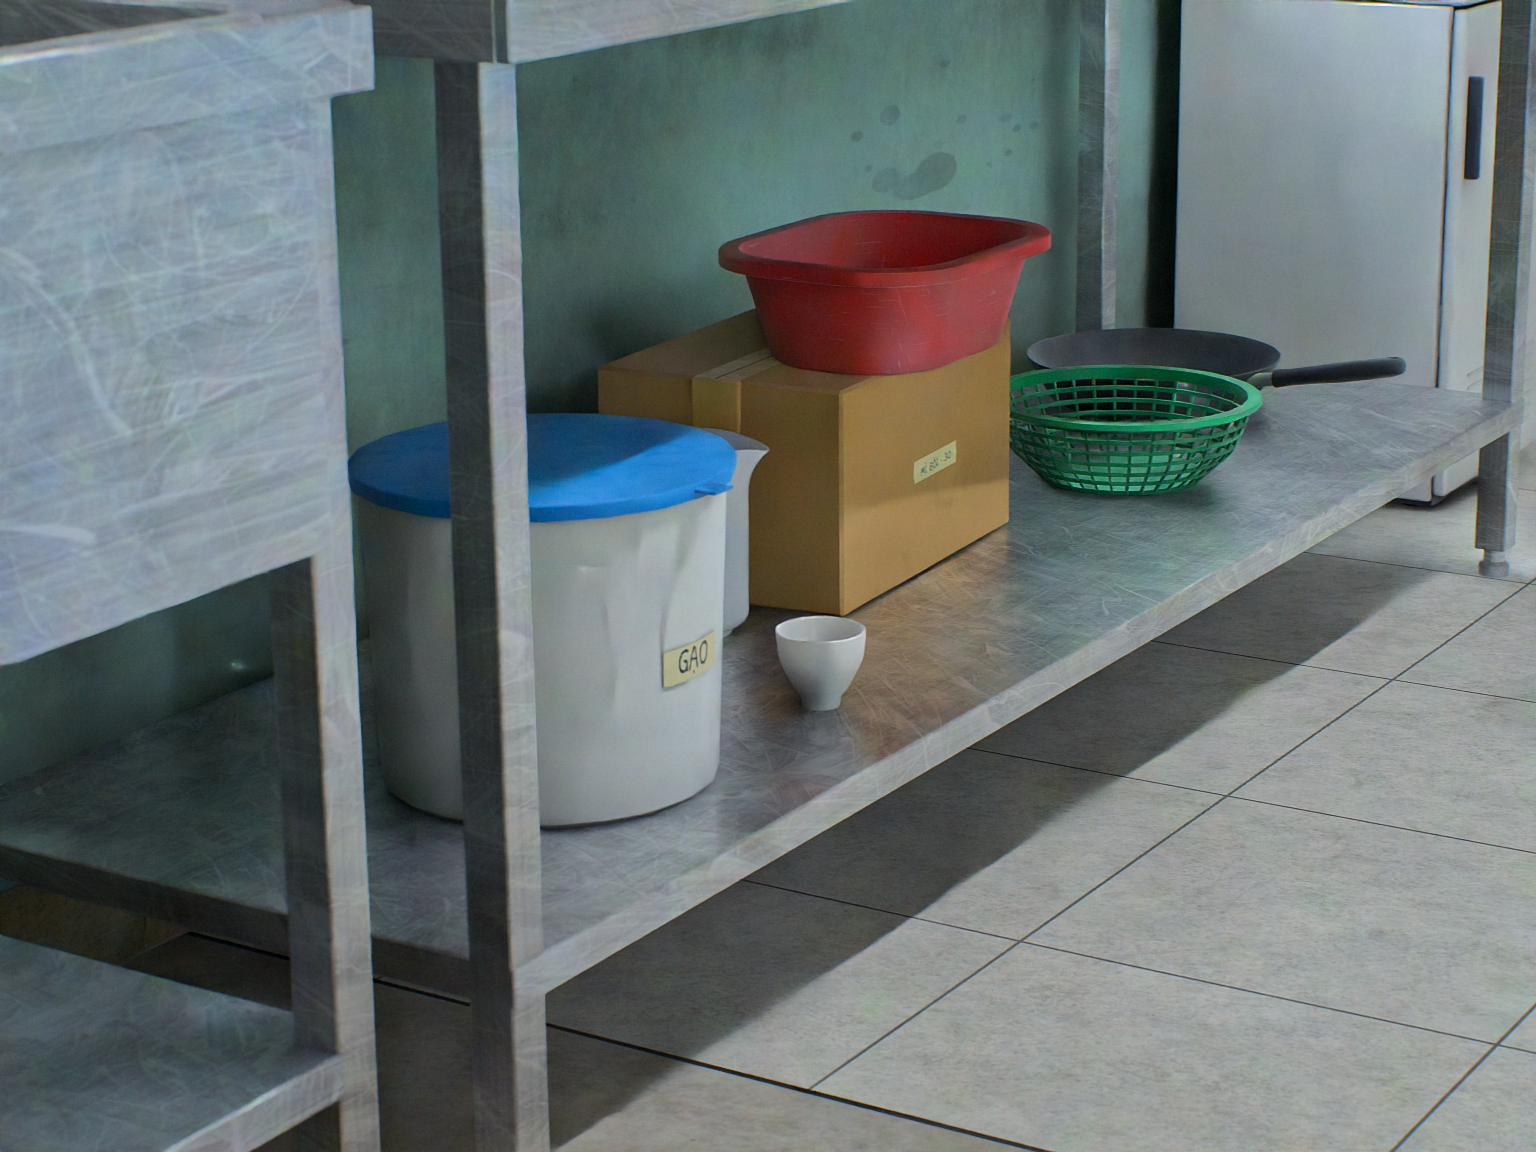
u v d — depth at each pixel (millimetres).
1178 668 3327
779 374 2825
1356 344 3901
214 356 1745
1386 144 3821
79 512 1674
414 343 2827
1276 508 3150
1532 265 4043
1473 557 3713
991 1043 2441
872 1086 2370
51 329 1639
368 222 2750
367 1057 1974
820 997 2528
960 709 2567
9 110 1585
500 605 2010
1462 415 3517
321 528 1842
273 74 1745
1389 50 3791
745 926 2669
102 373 1674
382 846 2288
